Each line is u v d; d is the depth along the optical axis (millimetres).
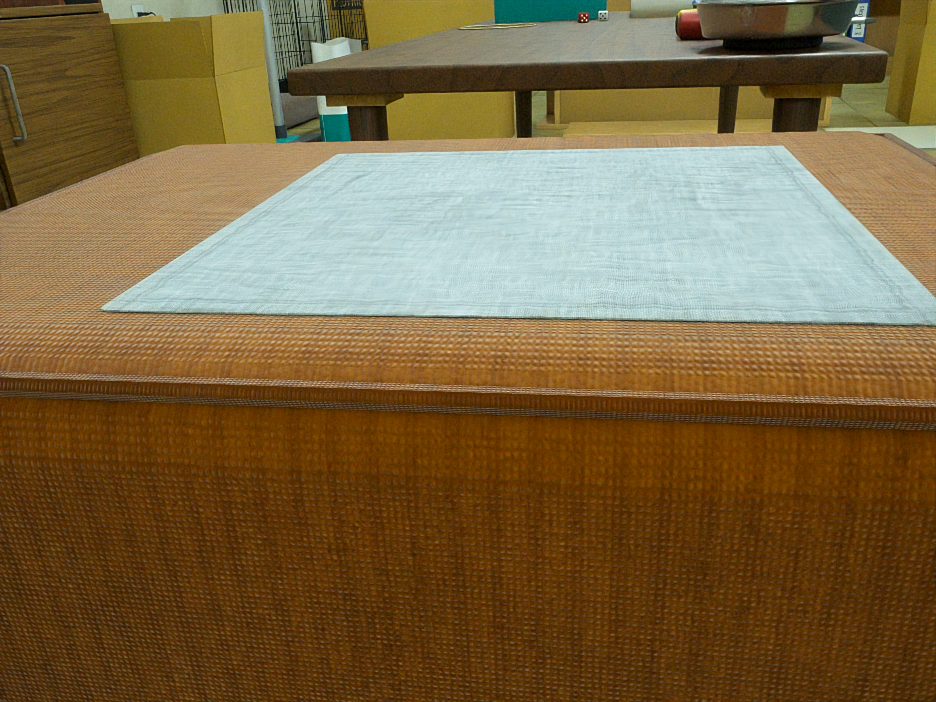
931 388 216
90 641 288
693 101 2940
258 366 249
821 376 222
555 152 501
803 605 232
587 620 247
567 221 357
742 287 273
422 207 393
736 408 217
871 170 421
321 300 281
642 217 357
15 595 284
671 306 260
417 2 2498
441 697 271
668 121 2898
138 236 373
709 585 235
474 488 234
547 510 233
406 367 241
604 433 225
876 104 3242
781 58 698
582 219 359
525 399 226
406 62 810
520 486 232
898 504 215
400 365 242
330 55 2631
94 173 2160
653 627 244
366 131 852
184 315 277
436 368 240
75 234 382
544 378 234
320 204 408
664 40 909
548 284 285
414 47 1005
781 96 736
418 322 261
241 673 282
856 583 226
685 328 246
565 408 224
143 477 252
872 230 327
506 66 754
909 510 215
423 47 997
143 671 290
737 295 266
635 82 733
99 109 2166
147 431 249
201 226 384
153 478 252
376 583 255
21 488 263
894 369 222
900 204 360
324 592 260
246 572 262
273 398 238
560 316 257
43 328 274
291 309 275
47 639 291
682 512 226
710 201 377
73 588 278
